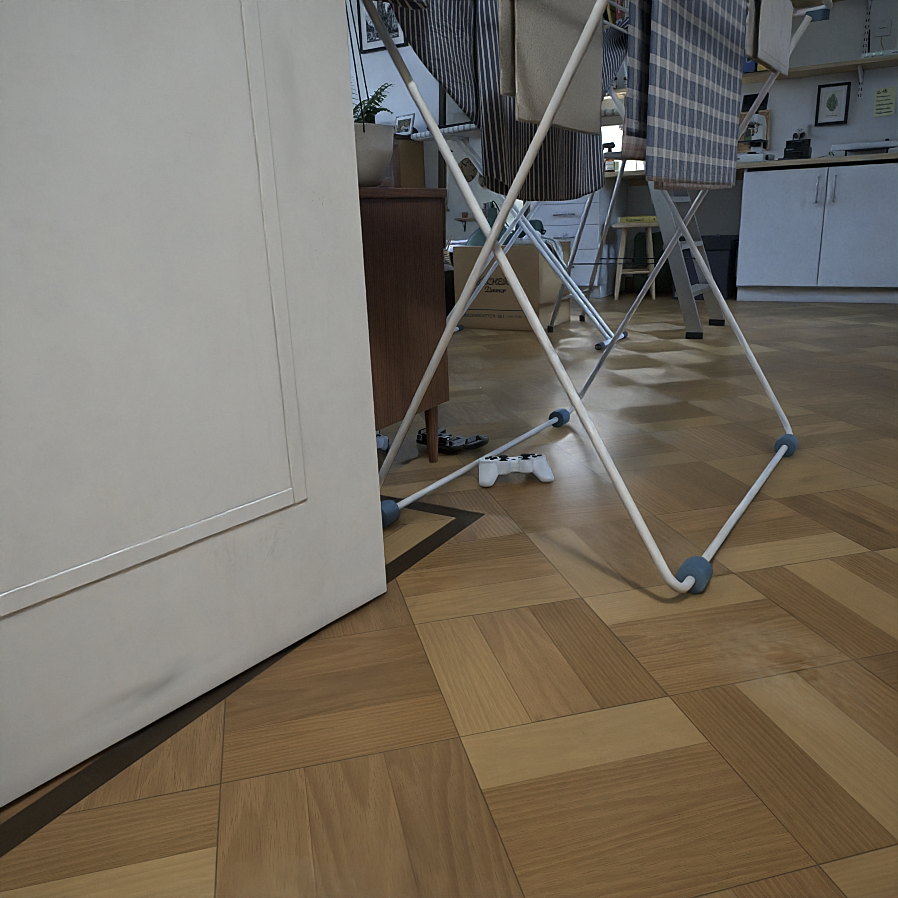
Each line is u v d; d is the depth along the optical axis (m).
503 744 0.820
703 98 1.085
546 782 0.763
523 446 1.864
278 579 0.980
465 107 1.247
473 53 1.265
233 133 0.831
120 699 0.831
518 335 3.561
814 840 0.680
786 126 4.599
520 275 3.628
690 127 1.055
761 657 0.957
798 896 0.626
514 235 3.383
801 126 4.552
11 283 0.683
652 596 1.119
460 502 1.517
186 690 0.896
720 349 3.008
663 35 0.919
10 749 0.746
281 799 0.755
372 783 0.771
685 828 0.699
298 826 0.720
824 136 4.512
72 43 0.691
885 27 4.210
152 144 0.763
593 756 0.796
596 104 1.266
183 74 0.777
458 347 3.305
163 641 0.861
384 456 1.831
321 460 1.005
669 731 0.829
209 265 0.833
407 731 0.847
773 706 0.863
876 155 3.908
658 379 2.529
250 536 0.934
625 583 1.161
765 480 1.506
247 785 0.776
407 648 1.010
